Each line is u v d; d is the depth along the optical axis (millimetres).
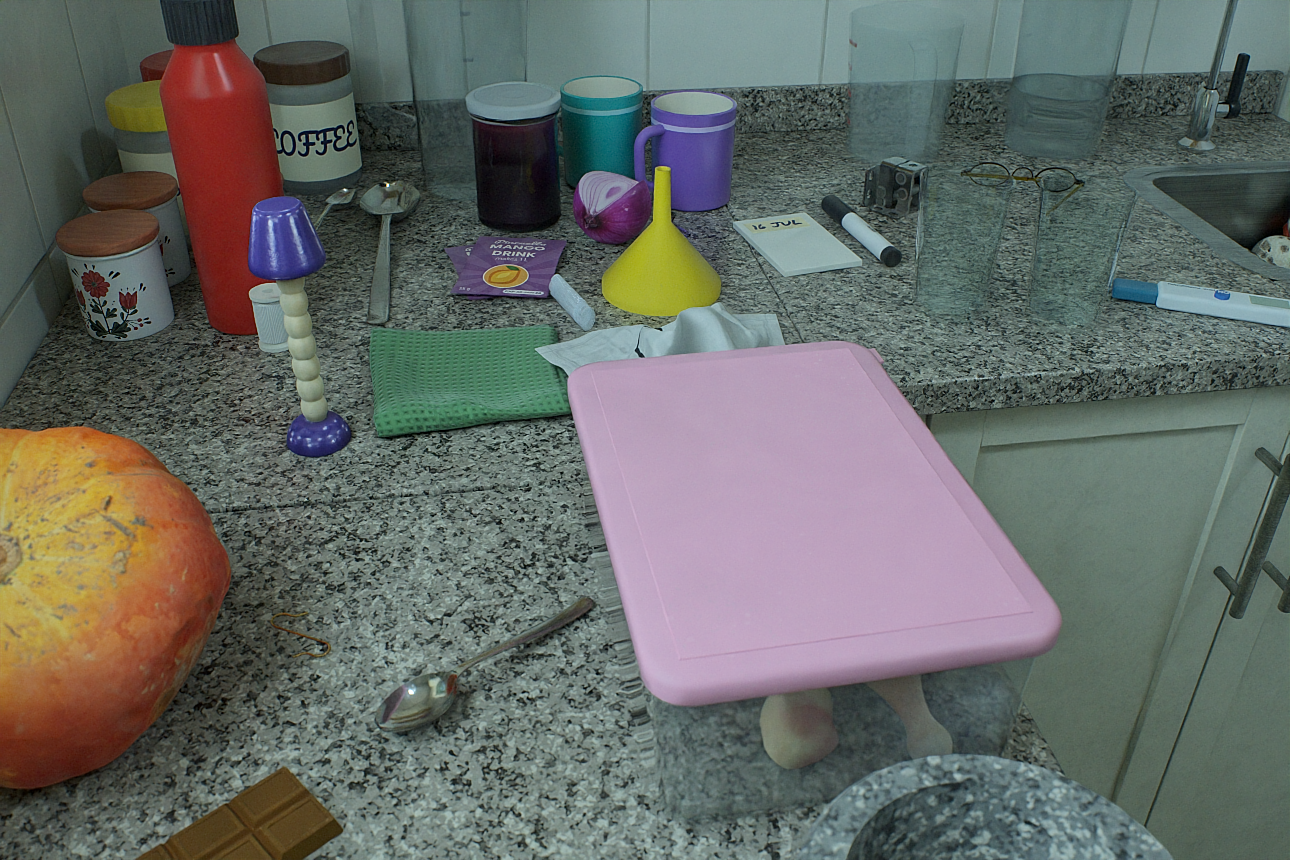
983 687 578
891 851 407
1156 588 1032
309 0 1176
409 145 1255
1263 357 874
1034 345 884
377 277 962
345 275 984
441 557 664
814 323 913
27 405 802
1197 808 1228
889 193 1108
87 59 1055
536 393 791
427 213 1101
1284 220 1250
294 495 714
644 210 1009
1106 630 1051
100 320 871
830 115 1311
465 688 576
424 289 961
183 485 562
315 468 739
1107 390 866
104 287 855
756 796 521
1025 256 1025
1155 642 1071
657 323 911
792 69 1294
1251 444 946
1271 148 1283
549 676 584
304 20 1186
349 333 895
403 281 974
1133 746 1142
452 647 601
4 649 473
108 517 515
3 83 855
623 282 931
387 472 736
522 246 1015
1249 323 918
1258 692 1137
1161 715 1119
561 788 524
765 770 533
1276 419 936
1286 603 996
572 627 615
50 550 503
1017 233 1069
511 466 742
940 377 842
